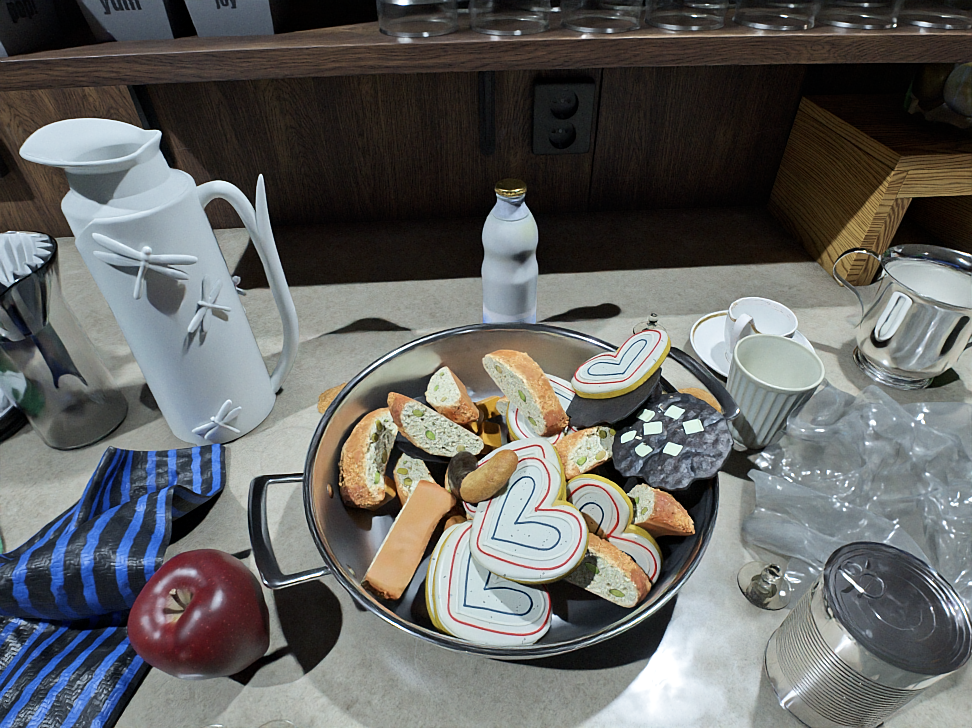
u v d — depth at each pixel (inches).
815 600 12.75
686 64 19.59
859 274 28.47
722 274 29.86
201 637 12.71
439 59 18.91
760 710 14.36
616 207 35.33
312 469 16.73
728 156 33.66
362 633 15.97
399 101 30.23
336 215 34.25
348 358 24.99
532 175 33.54
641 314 27.24
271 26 19.66
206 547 18.04
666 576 15.58
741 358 20.41
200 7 19.09
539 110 30.34
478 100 30.51
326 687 14.89
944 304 19.84
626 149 32.92
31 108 28.92
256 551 14.46
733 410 18.20
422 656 15.48
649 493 15.57
